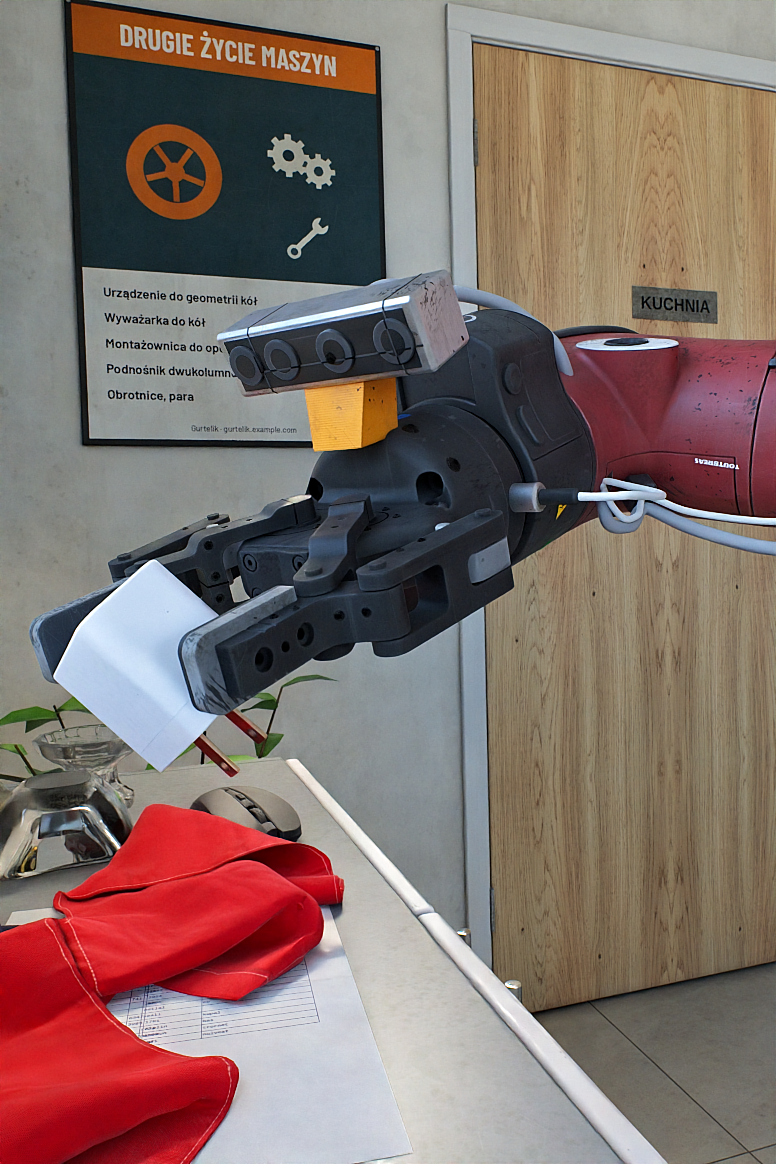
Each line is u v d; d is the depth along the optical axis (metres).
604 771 1.923
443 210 1.759
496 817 1.845
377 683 1.750
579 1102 0.385
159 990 0.485
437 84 1.746
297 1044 0.429
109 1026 0.445
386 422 0.310
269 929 0.532
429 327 0.272
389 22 1.711
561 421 0.362
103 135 1.544
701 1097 1.601
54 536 1.553
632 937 1.960
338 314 0.283
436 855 1.803
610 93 1.870
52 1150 0.336
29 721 1.419
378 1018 0.451
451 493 0.303
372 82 1.692
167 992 0.482
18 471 1.531
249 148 1.623
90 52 1.533
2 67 1.501
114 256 1.556
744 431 0.373
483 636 1.808
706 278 1.961
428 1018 0.449
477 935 1.823
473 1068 0.406
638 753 1.948
